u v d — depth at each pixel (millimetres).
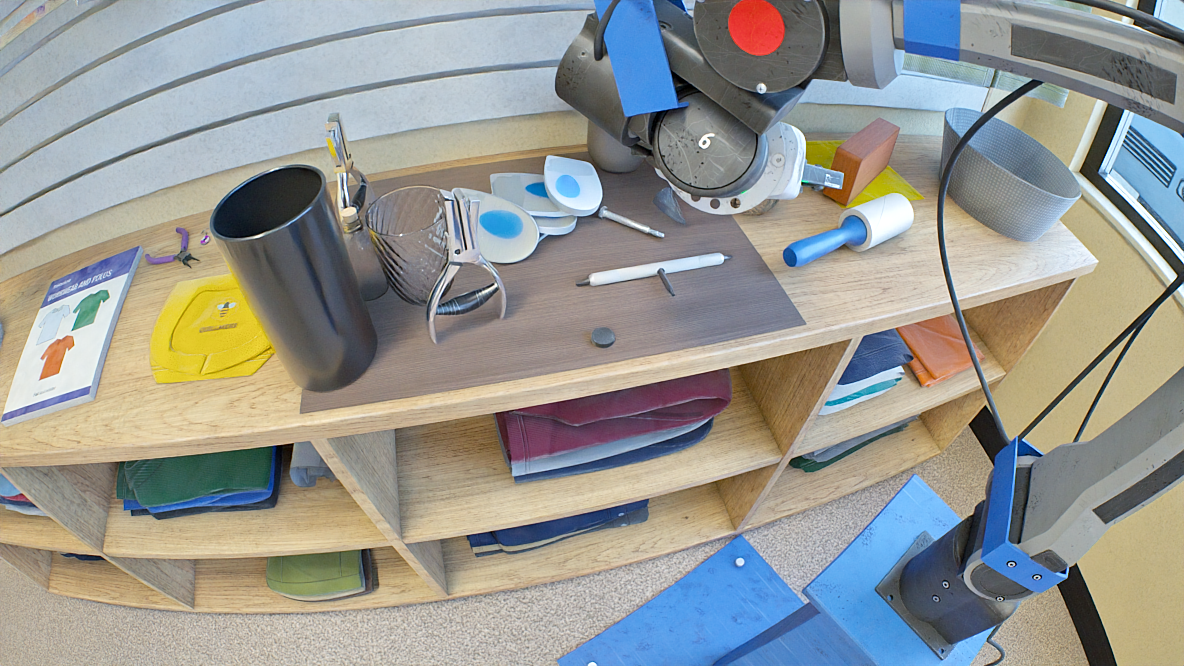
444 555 946
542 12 594
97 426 378
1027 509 239
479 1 560
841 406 842
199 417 407
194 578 812
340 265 391
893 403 857
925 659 304
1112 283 785
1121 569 707
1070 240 699
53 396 377
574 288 547
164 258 554
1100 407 836
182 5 422
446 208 393
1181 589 492
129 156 523
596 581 1019
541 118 724
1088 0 97
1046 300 785
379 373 460
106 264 539
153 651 728
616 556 967
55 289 498
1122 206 765
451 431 796
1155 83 94
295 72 547
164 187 575
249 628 844
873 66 167
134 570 617
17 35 158
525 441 693
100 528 559
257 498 650
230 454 648
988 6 129
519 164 716
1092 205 809
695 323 520
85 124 460
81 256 569
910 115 874
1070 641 789
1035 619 863
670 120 248
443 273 439
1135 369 732
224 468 630
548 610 969
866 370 776
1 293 500
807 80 227
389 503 651
